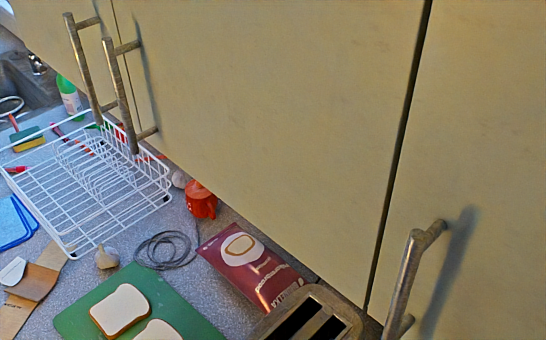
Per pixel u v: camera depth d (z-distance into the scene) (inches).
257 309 43.99
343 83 14.49
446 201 13.77
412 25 11.86
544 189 11.39
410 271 13.71
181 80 21.66
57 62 33.19
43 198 53.54
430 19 11.43
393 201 15.37
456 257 14.54
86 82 25.91
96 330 42.12
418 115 13.03
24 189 55.97
